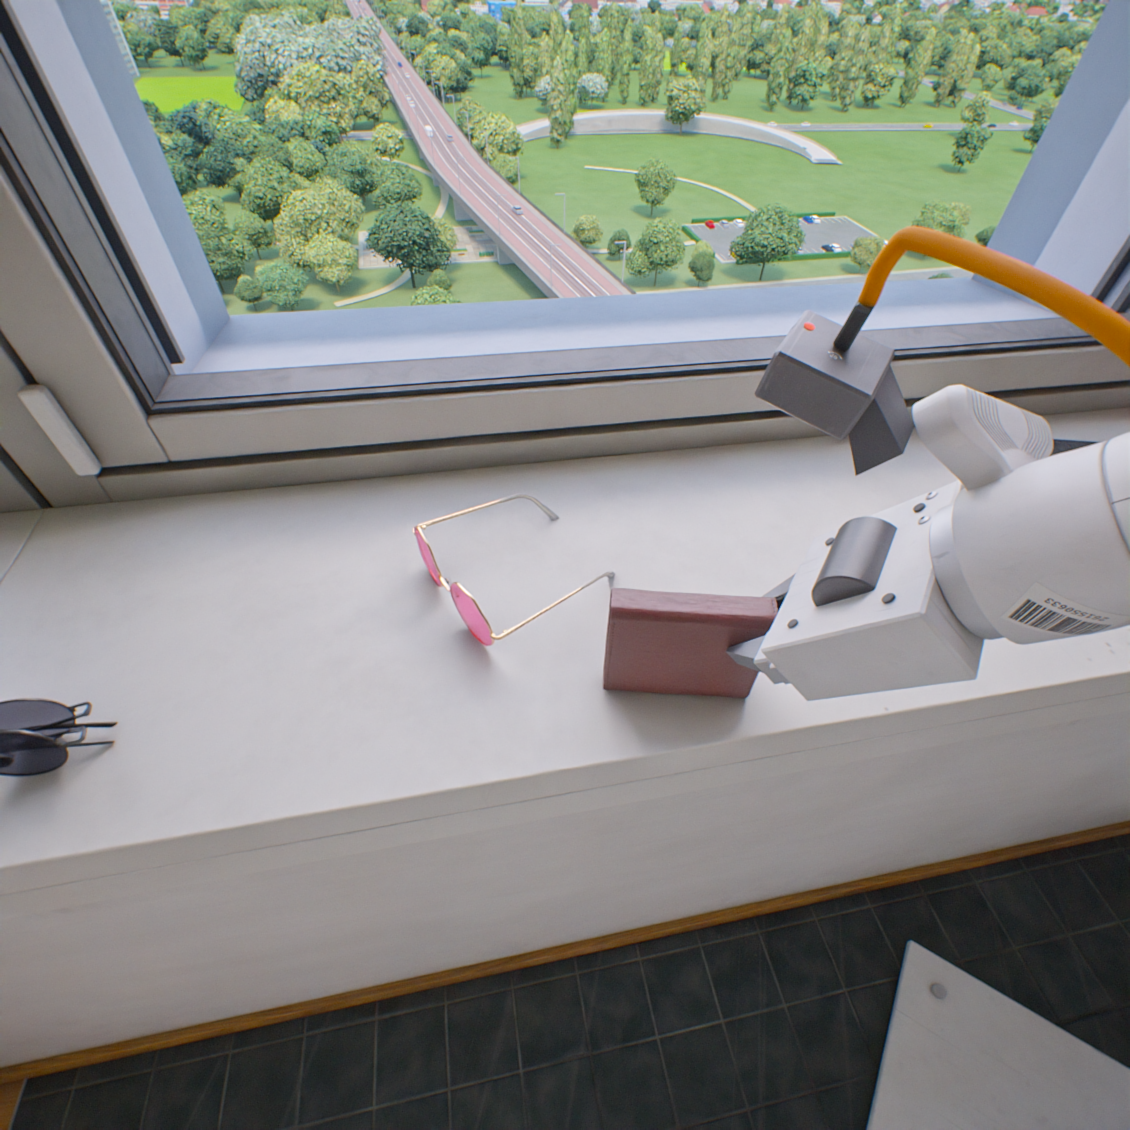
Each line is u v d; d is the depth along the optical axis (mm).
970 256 189
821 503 583
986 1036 850
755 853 715
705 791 525
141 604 473
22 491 530
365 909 585
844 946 932
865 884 957
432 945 741
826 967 913
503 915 701
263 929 569
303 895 522
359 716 412
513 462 610
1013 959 927
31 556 504
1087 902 986
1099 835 1026
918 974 899
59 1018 659
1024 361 644
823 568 303
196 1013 764
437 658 446
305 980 747
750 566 522
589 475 602
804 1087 816
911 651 263
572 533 543
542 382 560
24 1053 744
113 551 511
